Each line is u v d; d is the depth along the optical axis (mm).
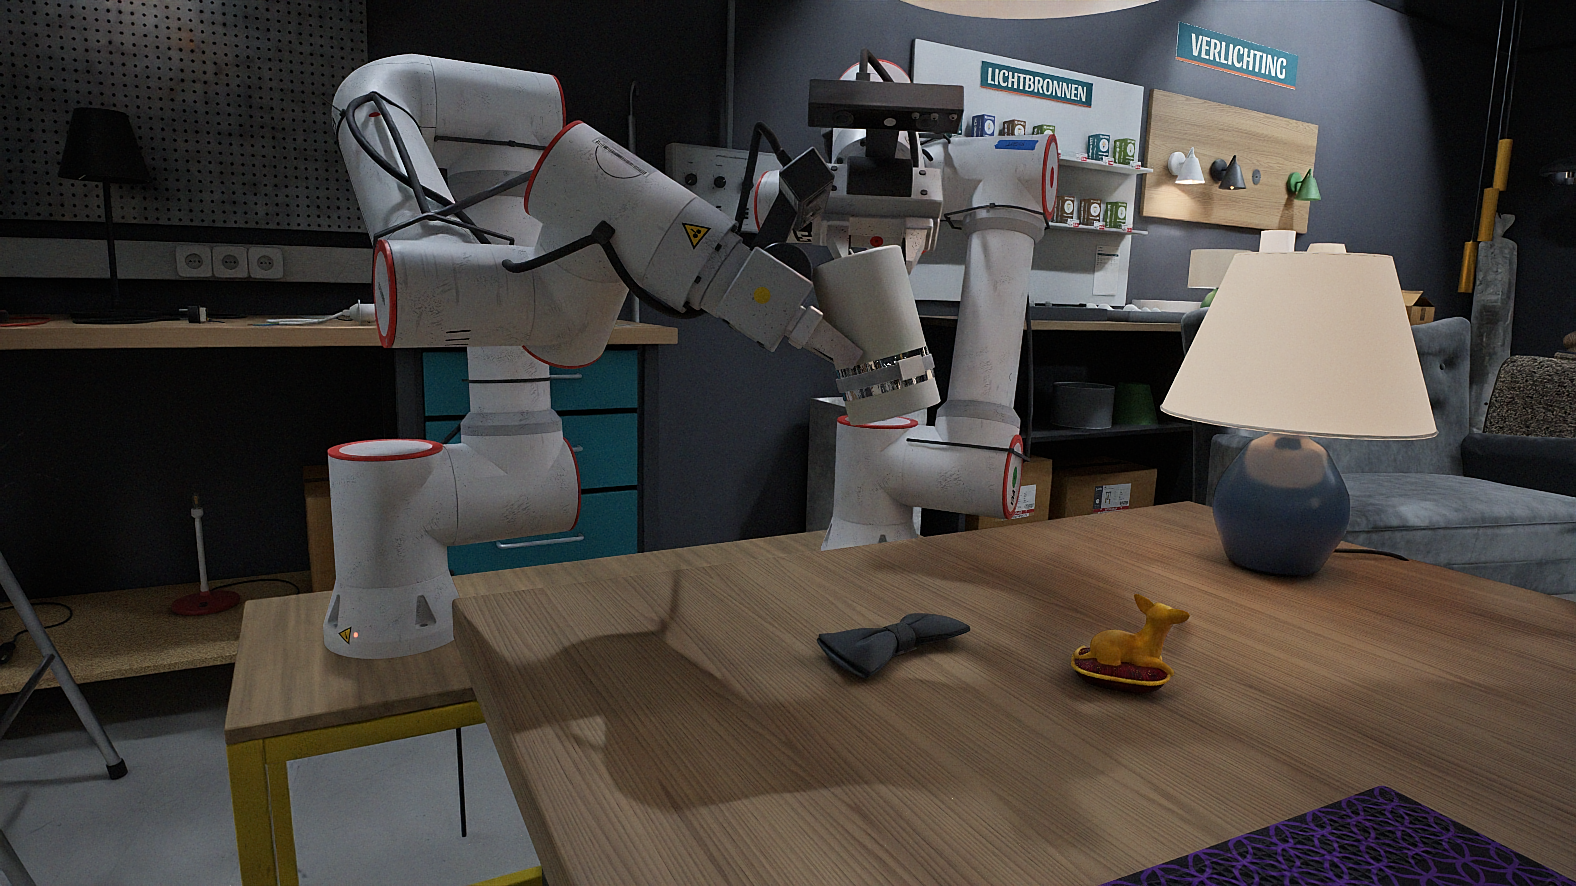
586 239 604
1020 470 1208
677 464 2973
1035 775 511
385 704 809
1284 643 719
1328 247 4008
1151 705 603
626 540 2234
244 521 2381
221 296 2268
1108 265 3751
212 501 2336
